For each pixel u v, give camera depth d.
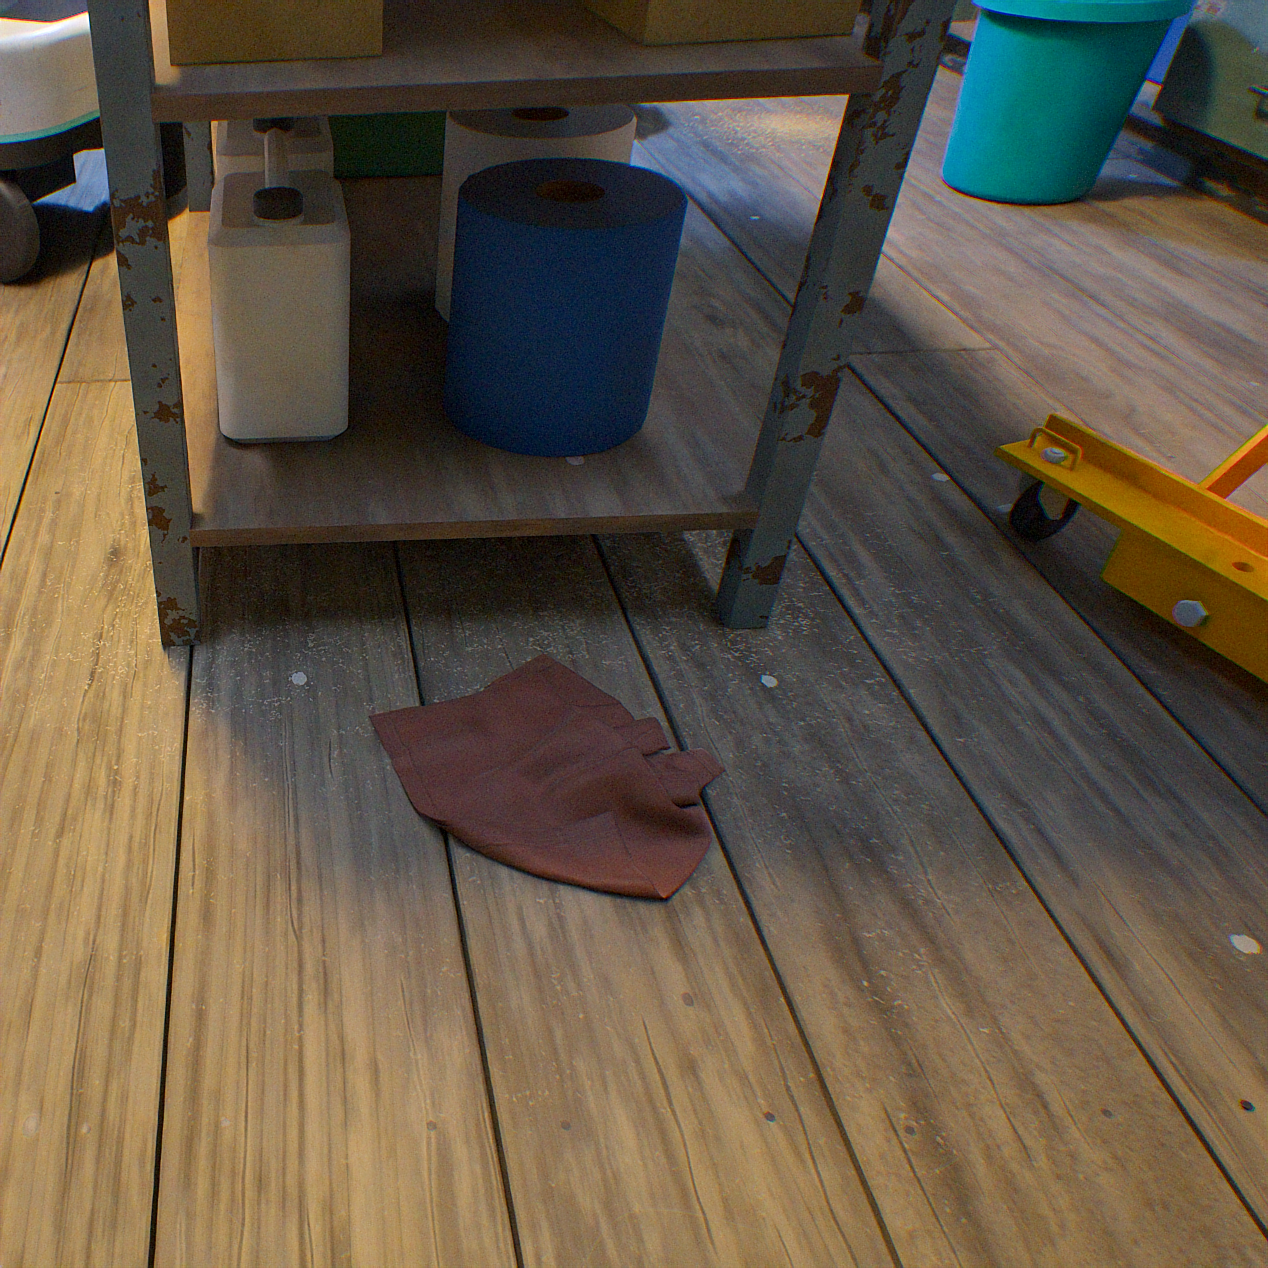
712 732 1.019
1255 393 1.462
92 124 1.863
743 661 1.093
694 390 1.233
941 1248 0.674
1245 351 1.554
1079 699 1.034
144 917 0.884
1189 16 2.107
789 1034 0.785
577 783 0.939
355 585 1.214
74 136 1.835
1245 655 1.005
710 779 0.969
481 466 1.126
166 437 0.997
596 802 0.931
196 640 1.139
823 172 2.210
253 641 1.146
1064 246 1.871
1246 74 1.852
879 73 0.815
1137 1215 0.684
